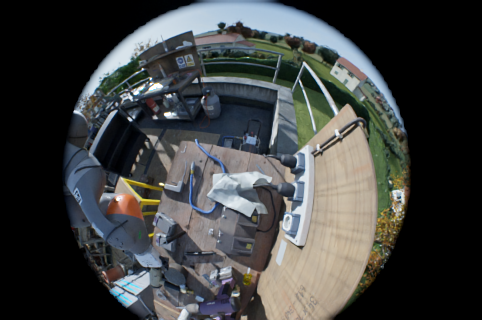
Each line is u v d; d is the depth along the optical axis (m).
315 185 0.245
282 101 1.156
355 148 0.118
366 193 0.084
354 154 0.121
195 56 0.800
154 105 1.307
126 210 0.167
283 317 0.086
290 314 0.080
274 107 1.458
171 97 1.377
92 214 0.074
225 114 1.700
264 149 1.488
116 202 0.157
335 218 0.142
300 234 0.213
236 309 0.139
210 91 1.161
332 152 0.191
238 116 1.681
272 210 0.460
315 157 0.267
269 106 1.626
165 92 0.871
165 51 0.620
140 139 1.340
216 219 0.452
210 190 0.490
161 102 1.851
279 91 1.237
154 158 1.472
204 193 0.486
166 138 1.578
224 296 0.200
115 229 0.110
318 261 0.133
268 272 0.312
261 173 0.511
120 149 1.190
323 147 0.230
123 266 0.540
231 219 0.409
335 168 0.176
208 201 0.475
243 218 0.388
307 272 0.142
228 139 1.513
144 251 0.196
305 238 0.207
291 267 0.206
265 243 0.416
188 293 0.311
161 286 0.281
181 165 0.528
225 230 0.402
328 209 0.172
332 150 0.191
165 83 0.892
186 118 1.429
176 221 0.445
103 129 0.616
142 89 0.948
